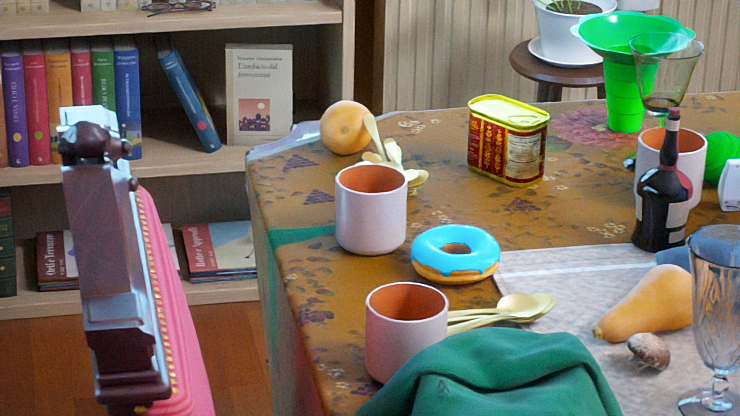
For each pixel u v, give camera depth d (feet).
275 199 7.021
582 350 5.425
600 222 6.921
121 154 5.458
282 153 7.424
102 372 4.834
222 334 11.171
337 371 5.891
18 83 10.729
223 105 11.882
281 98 11.172
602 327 6.037
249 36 11.732
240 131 11.265
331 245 6.698
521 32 11.348
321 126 7.372
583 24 7.656
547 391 5.292
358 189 6.758
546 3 10.543
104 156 5.292
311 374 5.930
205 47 11.707
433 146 7.521
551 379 5.437
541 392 5.288
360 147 7.371
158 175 11.042
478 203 7.047
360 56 12.003
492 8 11.230
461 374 5.368
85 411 10.360
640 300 6.052
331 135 7.338
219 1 10.852
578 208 7.026
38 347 10.986
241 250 11.783
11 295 11.334
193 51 11.703
